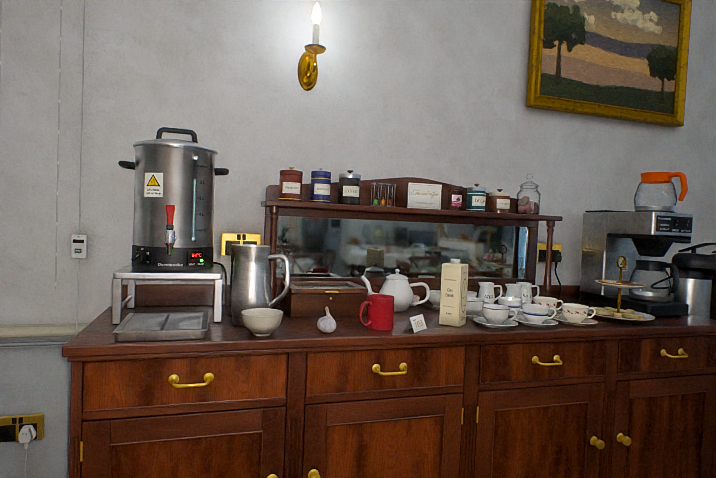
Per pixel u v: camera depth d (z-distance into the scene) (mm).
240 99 1717
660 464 1690
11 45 1500
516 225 2011
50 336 1549
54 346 1564
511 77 2052
